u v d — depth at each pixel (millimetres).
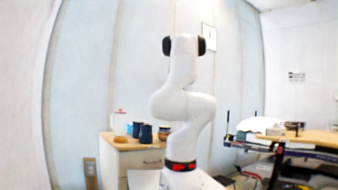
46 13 591
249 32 2604
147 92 1595
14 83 307
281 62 2557
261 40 2842
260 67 2753
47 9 581
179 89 654
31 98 598
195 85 1908
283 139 836
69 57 1215
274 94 2662
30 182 415
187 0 1872
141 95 1562
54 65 1144
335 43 1720
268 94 2762
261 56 2802
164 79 1693
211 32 2056
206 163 2008
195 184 571
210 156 2040
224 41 2205
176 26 1774
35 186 476
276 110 2605
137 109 1540
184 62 684
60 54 1169
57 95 1163
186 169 602
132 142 1083
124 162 966
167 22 1717
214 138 2076
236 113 2325
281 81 2556
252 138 1767
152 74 1624
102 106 1369
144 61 1580
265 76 2826
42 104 1081
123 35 1465
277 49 2617
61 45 1169
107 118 1387
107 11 1375
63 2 1129
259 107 2714
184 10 1842
